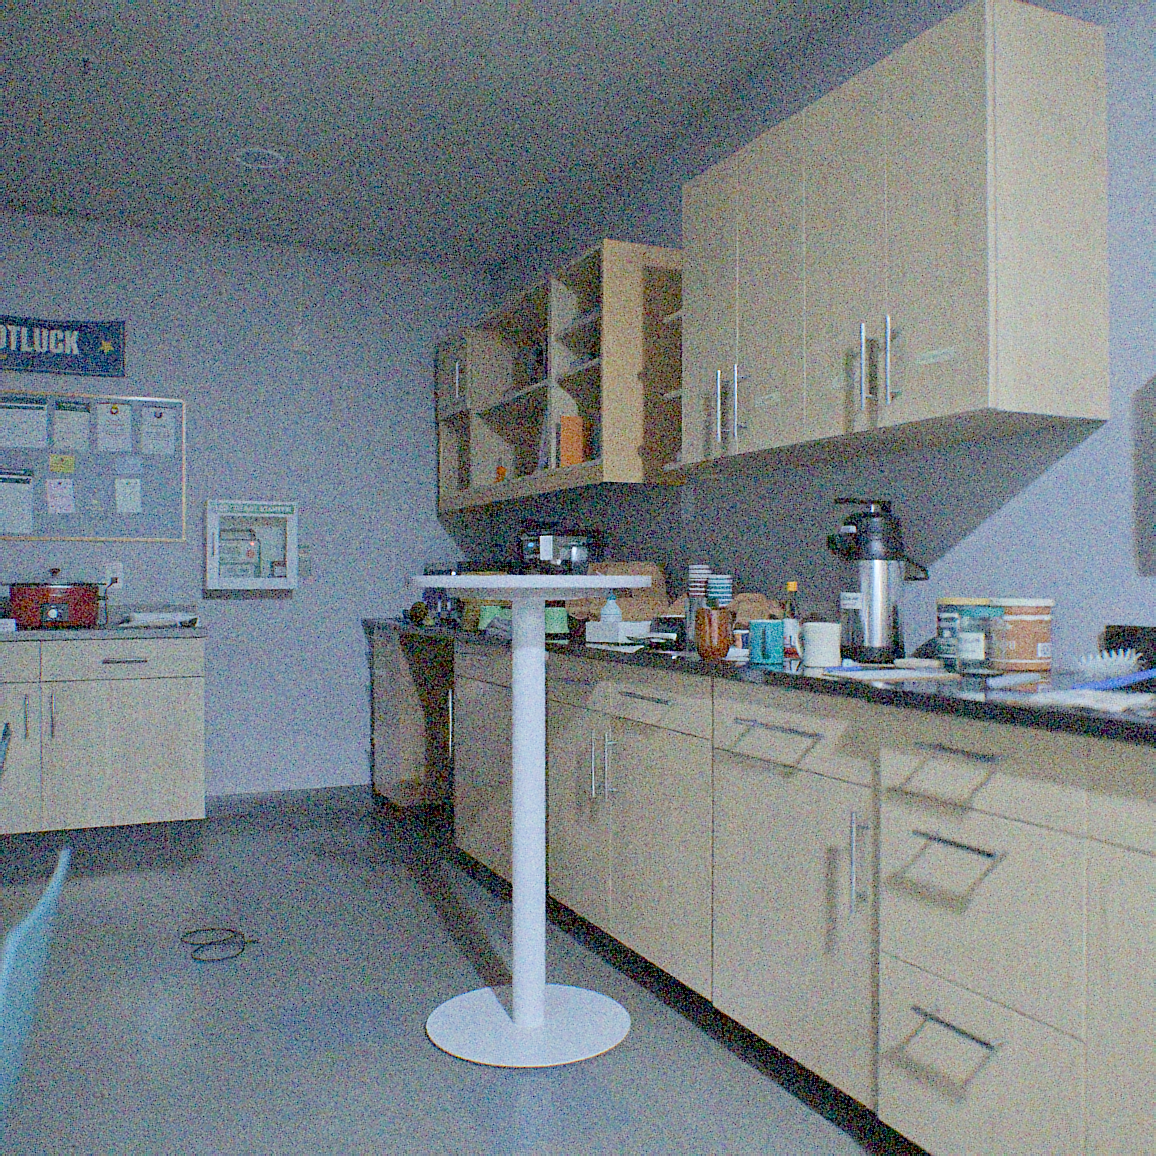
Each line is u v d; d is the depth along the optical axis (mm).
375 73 3448
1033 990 1687
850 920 2111
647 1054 2540
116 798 4444
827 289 2599
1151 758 1501
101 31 3162
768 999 2361
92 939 3338
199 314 5051
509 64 3390
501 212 4776
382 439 5413
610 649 3033
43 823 4330
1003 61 2154
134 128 3854
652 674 2844
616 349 3750
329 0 3004
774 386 2798
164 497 4979
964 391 2198
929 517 2763
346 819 5047
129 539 4911
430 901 3760
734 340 2967
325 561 5297
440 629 4250
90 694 4403
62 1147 2100
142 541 4935
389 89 3561
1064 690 1896
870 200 2456
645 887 2879
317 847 4516
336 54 3320
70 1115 2229
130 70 3411
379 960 3171
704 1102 2302
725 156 3626
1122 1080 1539
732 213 2974
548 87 3552
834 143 2572
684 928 2695
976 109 2162
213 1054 2530
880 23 2920
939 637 2500
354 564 5356
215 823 4953
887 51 2896
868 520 2559
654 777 2835
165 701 4523
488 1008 2776
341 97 3619
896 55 2373
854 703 2102
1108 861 1564
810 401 2661
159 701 4513
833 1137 2152
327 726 5301
